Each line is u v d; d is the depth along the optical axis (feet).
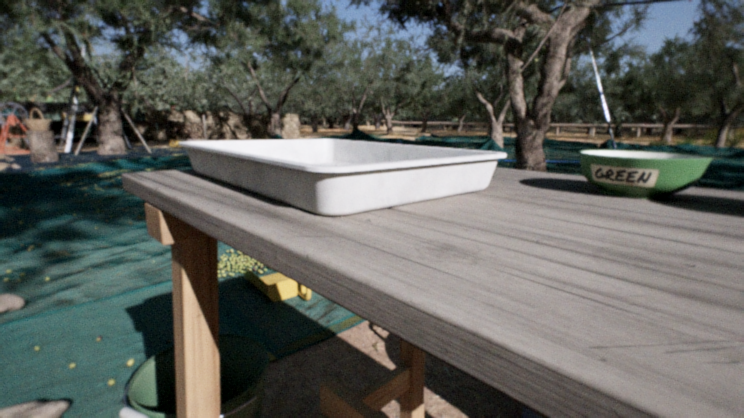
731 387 0.397
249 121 51.188
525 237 0.900
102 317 5.248
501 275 0.670
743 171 23.823
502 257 0.760
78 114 36.588
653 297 0.597
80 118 36.737
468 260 0.739
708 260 0.768
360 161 2.123
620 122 82.892
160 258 7.419
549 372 0.433
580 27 14.604
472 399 3.832
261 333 4.923
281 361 4.366
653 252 0.809
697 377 0.411
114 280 6.445
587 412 0.410
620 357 0.441
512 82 11.263
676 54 42.241
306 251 0.773
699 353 0.454
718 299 0.596
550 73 15.184
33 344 4.636
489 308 0.549
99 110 26.441
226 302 5.731
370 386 2.710
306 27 36.483
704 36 16.132
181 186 1.474
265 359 3.101
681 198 1.420
